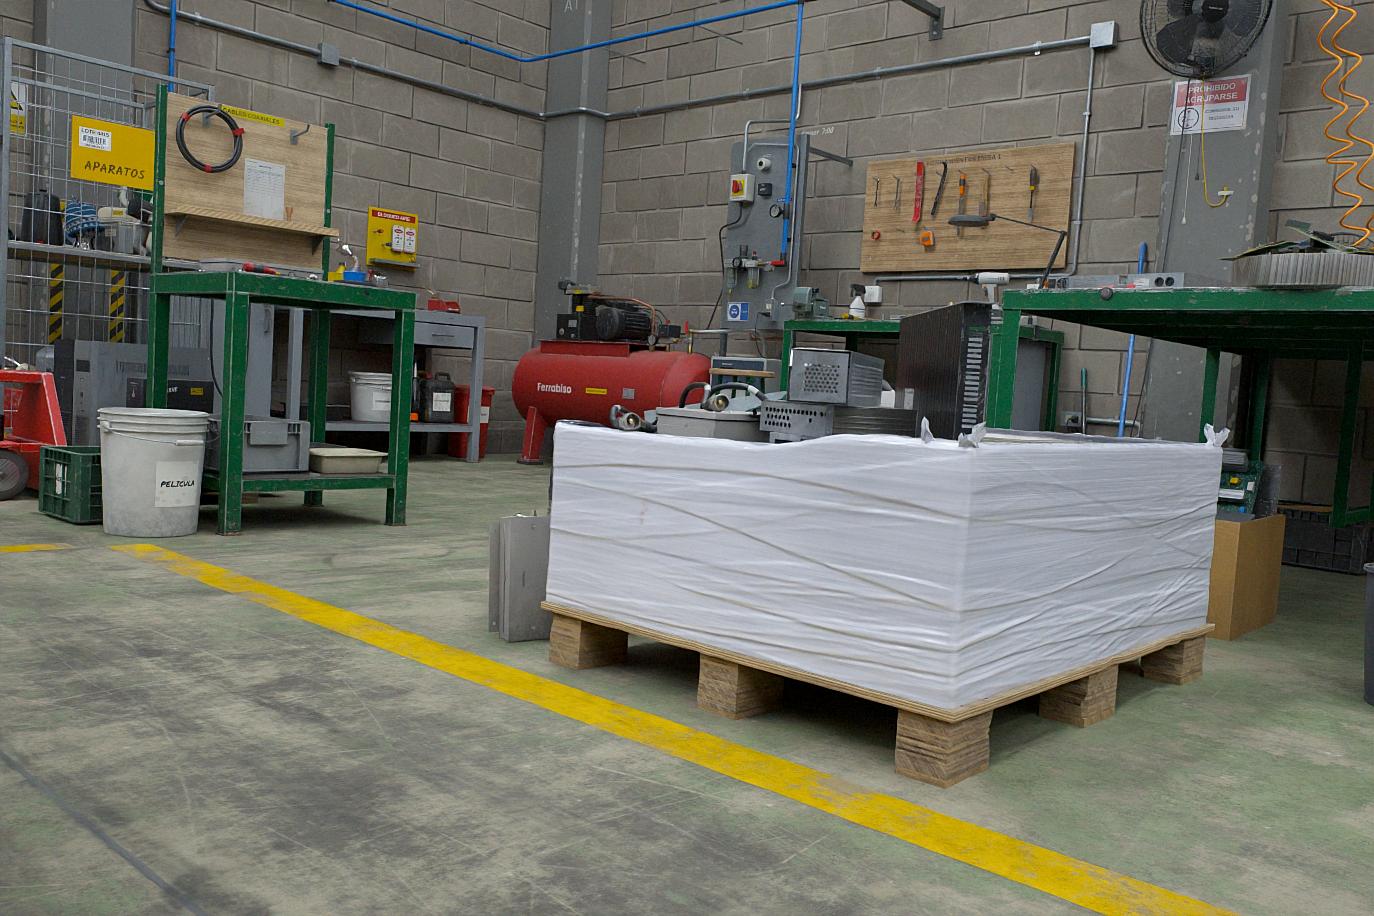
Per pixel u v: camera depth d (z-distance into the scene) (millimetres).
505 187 7382
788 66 6443
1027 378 5218
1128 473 2011
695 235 6929
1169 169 4824
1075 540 1887
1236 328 3719
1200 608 2366
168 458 3322
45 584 2599
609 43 6808
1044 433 2645
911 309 5918
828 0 6256
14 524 3411
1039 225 5405
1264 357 4736
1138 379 5129
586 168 7363
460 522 4082
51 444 3906
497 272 7400
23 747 1552
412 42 6782
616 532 2069
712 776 1611
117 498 3308
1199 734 1979
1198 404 4751
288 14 6203
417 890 1204
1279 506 4411
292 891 1184
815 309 5570
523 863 1287
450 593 2792
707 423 2075
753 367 5907
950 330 1760
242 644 2175
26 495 4063
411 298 3848
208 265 3708
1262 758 1863
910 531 1657
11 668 1920
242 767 1529
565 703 1920
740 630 1870
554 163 7483
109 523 3333
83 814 1344
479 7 7108
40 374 3958
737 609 1880
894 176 5862
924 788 1617
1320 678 2472
